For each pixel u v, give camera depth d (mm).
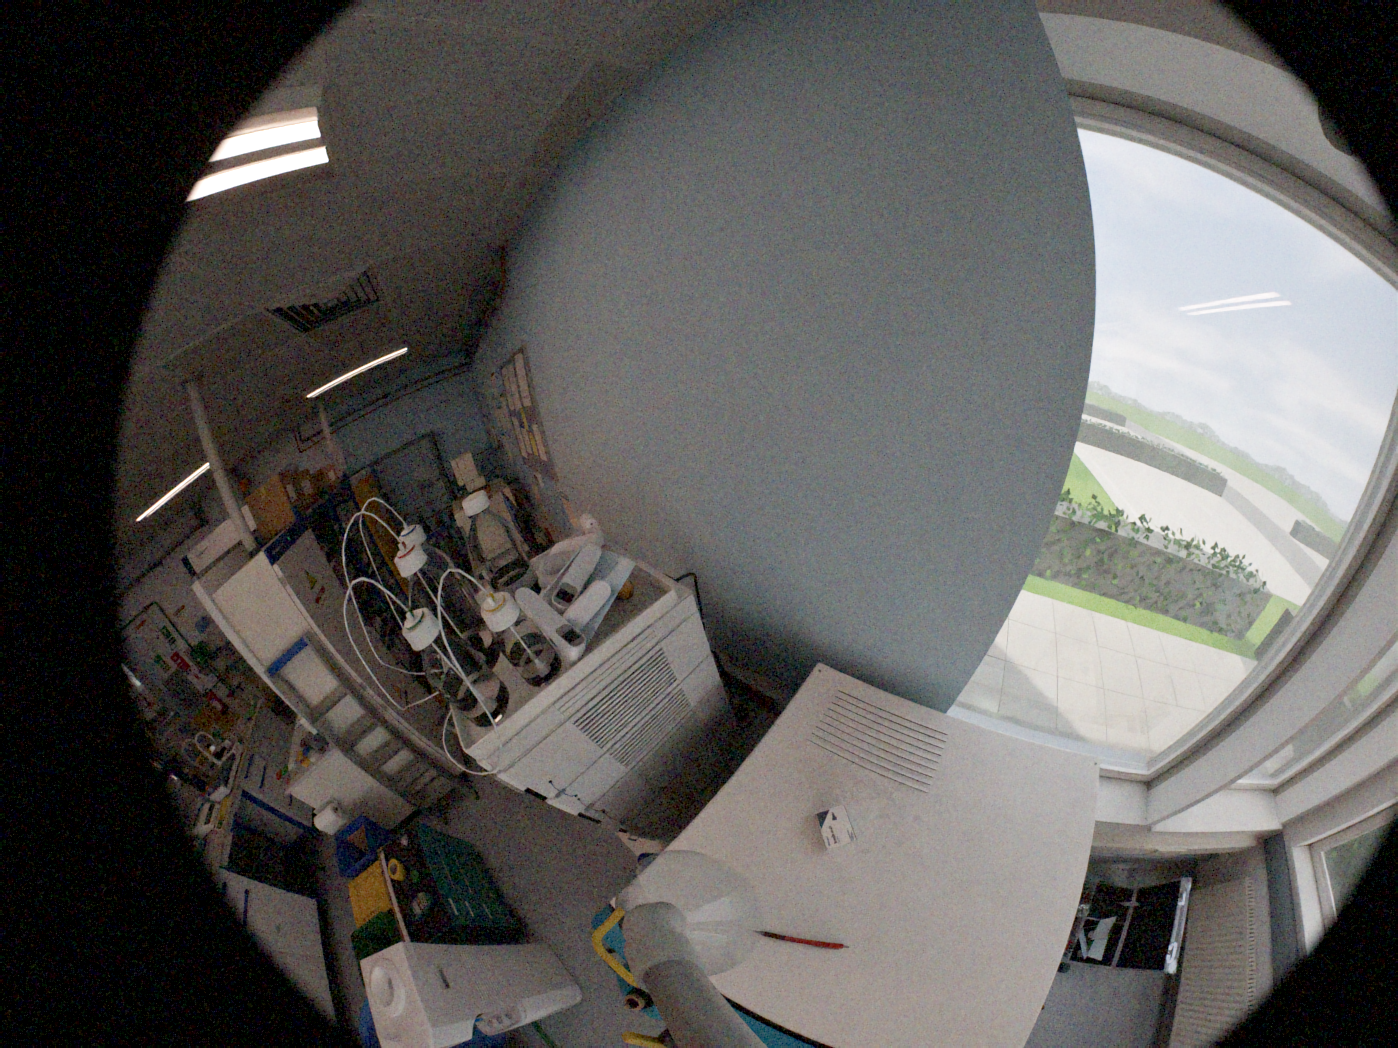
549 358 954
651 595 519
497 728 246
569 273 668
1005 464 358
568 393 958
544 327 889
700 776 712
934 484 430
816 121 224
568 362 871
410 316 871
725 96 226
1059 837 236
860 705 570
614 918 135
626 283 568
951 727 499
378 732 513
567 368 891
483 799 931
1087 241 162
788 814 389
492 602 279
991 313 283
